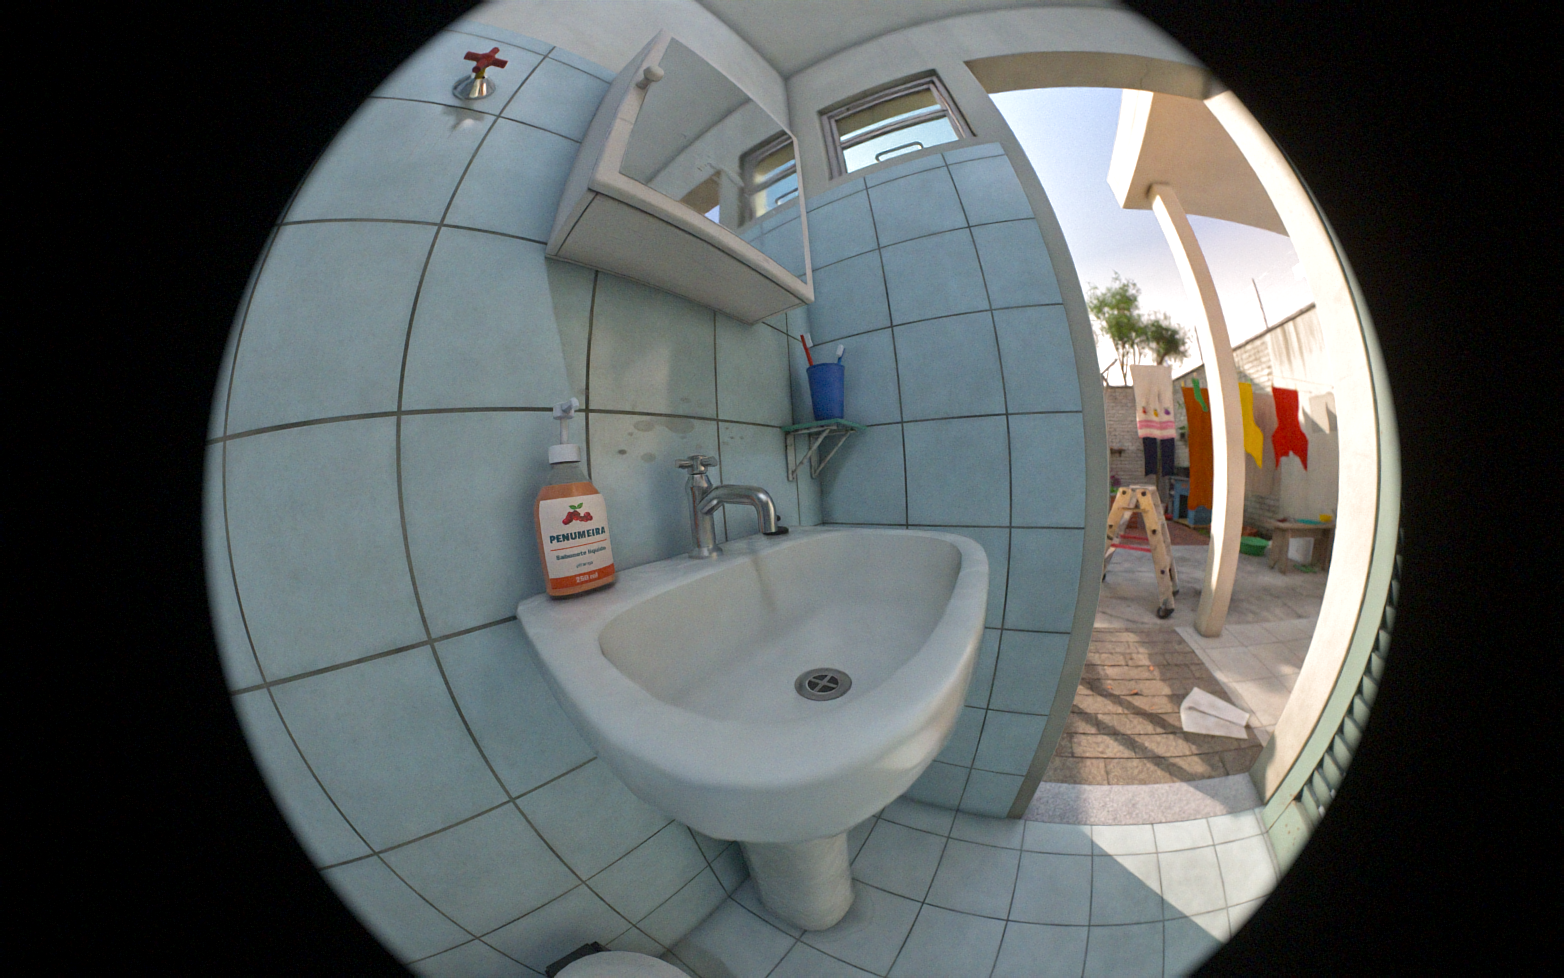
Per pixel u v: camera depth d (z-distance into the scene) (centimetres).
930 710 10.7
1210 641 77.3
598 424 31.1
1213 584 81.8
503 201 15.5
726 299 41.2
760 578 38.8
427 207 8.7
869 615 45.7
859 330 61.5
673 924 28.3
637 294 33.0
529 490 25.0
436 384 15.9
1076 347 40.1
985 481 52.9
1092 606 43.9
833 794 8.2
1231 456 70.1
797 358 63.7
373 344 9.6
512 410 22.9
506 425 22.5
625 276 30.5
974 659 15.0
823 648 39.4
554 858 18.8
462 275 15.2
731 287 38.1
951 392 53.9
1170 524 305.9
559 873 18.2
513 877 13.2
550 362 25.5
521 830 17.2
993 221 41.4
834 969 23.2
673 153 19.9
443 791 11.9
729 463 48.7
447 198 10.1
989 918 27.5
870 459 64.7
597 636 18.1
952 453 55.6
